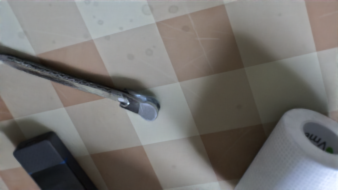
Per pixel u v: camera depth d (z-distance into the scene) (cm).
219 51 24.1
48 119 28.6
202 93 25.6
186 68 25.0
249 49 23.7
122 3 23.6
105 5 23.9
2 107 28.8
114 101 27.0
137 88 26.2
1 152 30.8
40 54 26.2
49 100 27.8
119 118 27.5
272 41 23.2
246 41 23.5
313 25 22.4
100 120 27.9
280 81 24.3
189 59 24.6
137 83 26.0
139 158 28.9
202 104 26.0
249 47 23.6
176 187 29.6
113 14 24.1
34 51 26.2
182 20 23.5
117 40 24.8
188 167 28.6
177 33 24.0
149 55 24.9
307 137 24.4
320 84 24.0
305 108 24.9
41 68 26.4
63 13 24.6
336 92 24.1
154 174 29.4
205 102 25.9
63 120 28.4
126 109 26.2
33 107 28.3
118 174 29.9
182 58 24.7
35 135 29.5
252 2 22.4
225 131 26.6
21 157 29.3
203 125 26.7
